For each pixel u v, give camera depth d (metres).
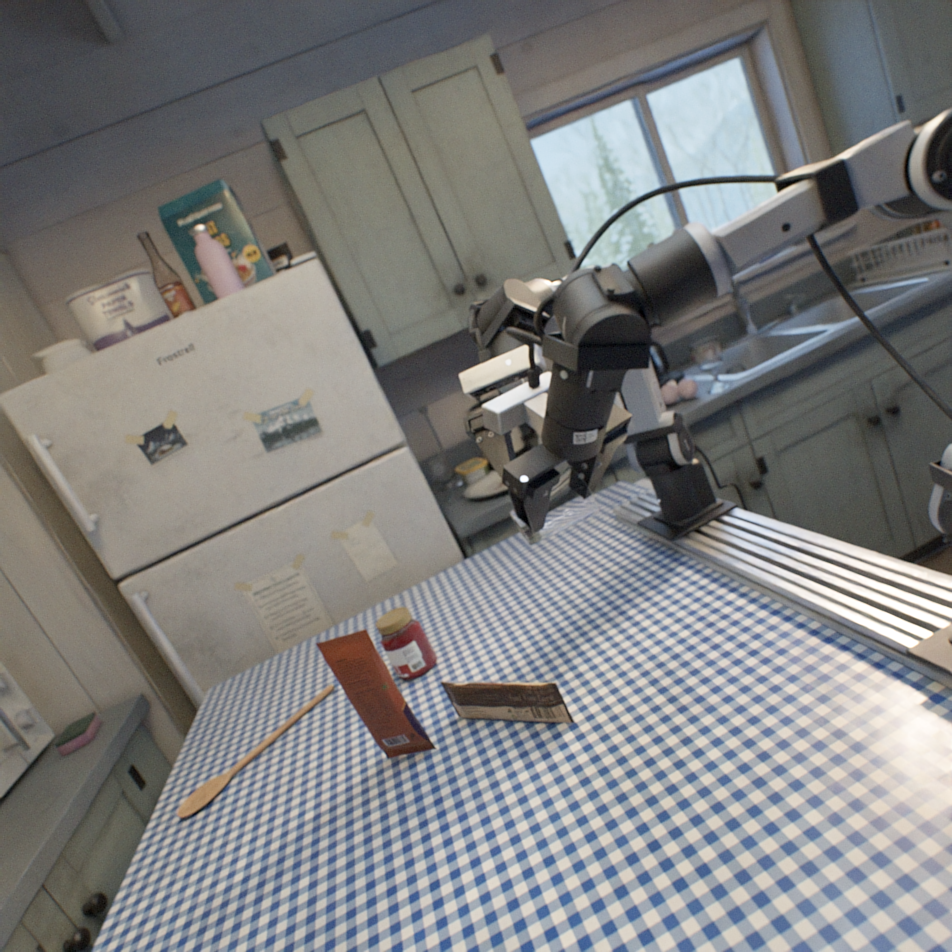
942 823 0.459
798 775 0.549
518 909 0.543
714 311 2.421
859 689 0.608
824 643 0.689
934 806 0.473
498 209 1.878
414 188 1.810
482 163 1.847
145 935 0.711
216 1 1.905
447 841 0.653
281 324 1.385
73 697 1.463
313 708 1.066
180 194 1.965
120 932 0.734
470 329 0.756
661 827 0.560
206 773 1.009
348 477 1.473
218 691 1.320
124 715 1.396
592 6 2.141
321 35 1.977
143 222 1.956
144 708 1.466
